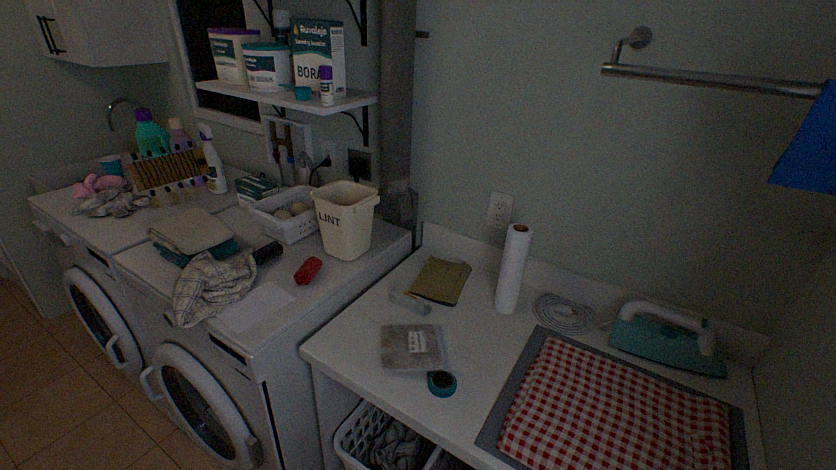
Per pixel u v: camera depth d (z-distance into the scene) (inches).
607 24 35.26
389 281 49.92
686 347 38.21
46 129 79.84
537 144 43.15
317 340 40.65
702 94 33.58
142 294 46.87
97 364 80.08
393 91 45.83
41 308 89.27
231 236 48.09
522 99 42.07
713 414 33.52
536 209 46.34
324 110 42.79
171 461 63.88
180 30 71.65
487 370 38.13
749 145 33.23
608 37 35.62
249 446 44.57
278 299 42.16
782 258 35.15
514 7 38.85
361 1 47.60
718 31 31.40
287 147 63.84
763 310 37.64
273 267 47.24
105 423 69.06
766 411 33.98
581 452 30.85
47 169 80.62
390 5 41.52
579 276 45.91
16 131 76.10
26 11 72.27
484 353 40.01
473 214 51.50
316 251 50.68
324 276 46.09
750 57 30.99
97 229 53.23
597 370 38.05
